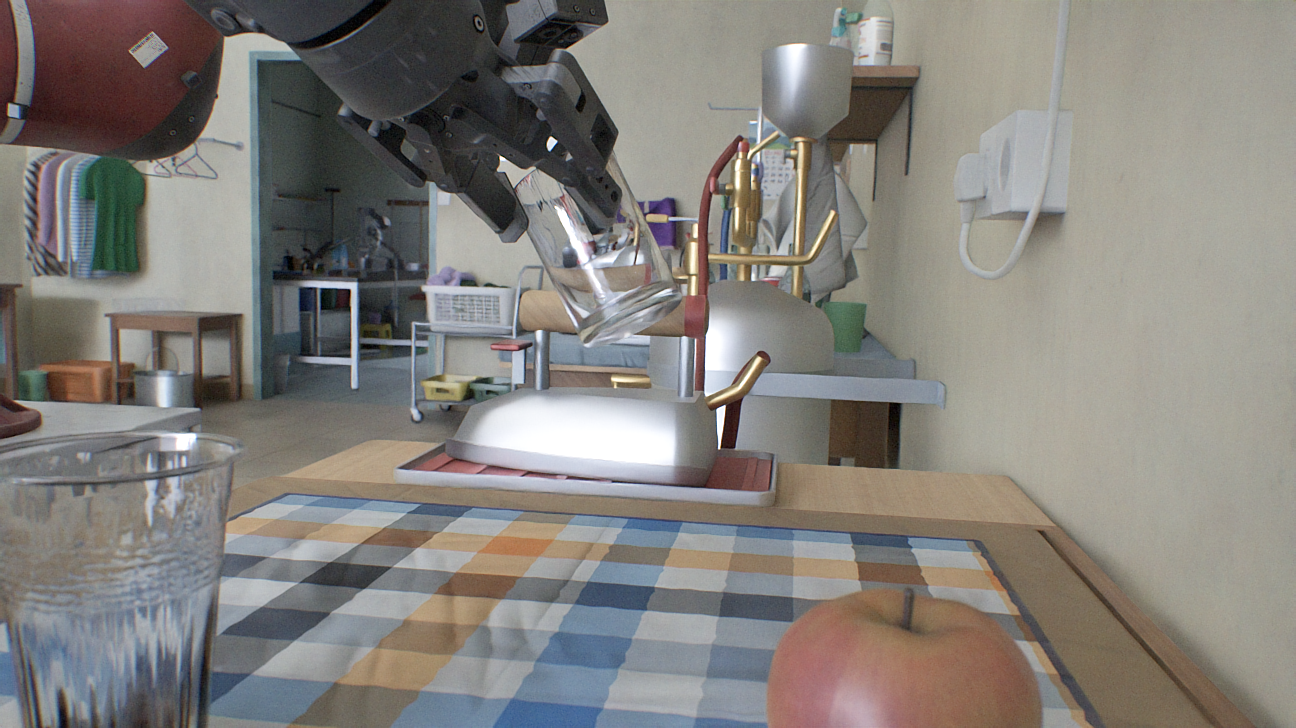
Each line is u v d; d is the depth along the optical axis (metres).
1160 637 0.434
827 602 0.263
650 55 5.775
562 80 0.431
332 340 8.490
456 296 5.604
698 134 5.784
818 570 0.498
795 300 1.368
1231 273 0.436
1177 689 0.372
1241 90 0.434
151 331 6.392
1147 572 0.520
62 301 6.457
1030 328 0.800
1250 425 0.411
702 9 5.708
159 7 0.873
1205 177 0.469
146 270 6.353
